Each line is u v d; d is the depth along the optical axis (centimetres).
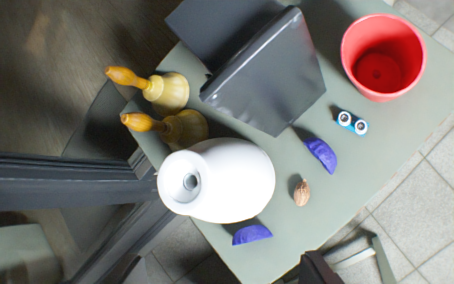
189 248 129.7
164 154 52.6
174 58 53.7
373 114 38.1
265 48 21.9
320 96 41.5
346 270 99.4
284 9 21.4
